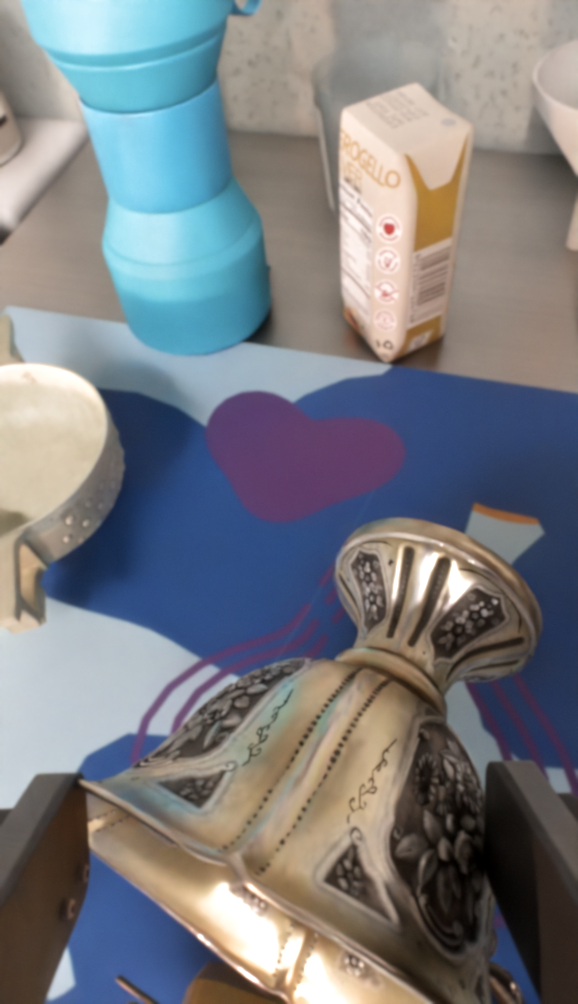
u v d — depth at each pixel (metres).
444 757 0.119
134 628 0.253
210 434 0.303
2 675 0.247
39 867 0.091
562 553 0.253
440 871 0.105
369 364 0.318
